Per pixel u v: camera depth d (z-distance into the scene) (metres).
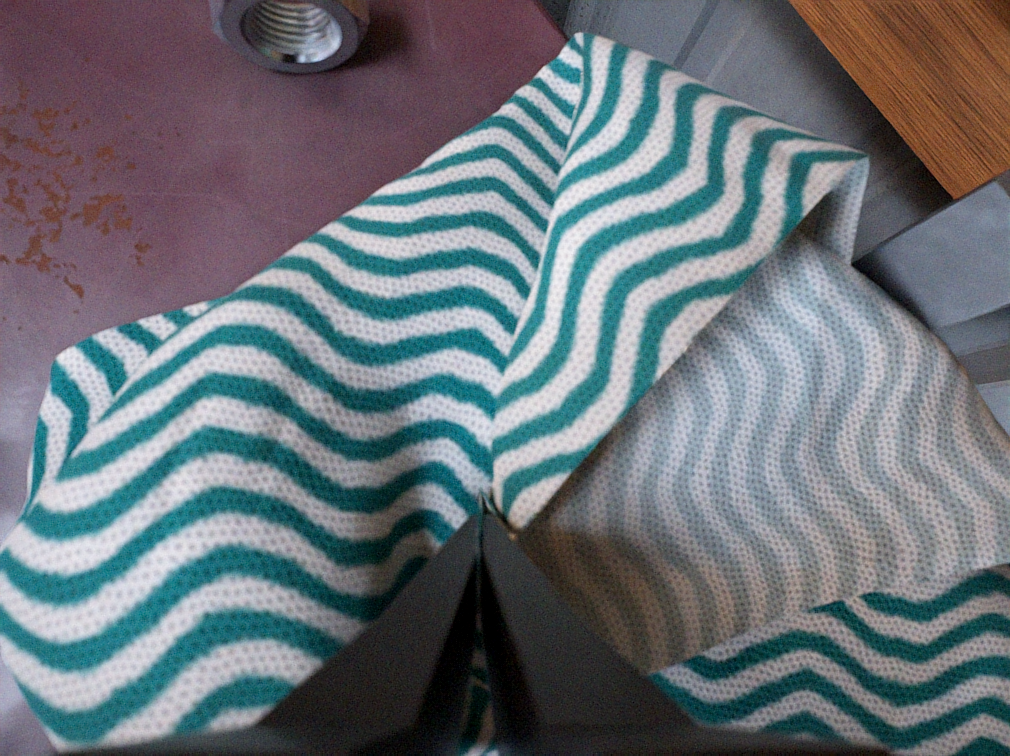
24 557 0.101
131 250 0.152
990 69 0.198
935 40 0.206
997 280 0.134
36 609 0.098
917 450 0.152
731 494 0.148
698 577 0.144
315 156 0.159
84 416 0.140
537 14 0.169
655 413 0.143
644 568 0.139
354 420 0.118
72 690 0.094
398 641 0.081
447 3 0.167
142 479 0.101
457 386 0.132
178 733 0.091
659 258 0.125
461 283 0.135
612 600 0.135
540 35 0.168
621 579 0.137
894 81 0.226
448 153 0.148
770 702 0.148
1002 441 0.155
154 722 0.091
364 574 0.110
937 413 0.152
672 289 0.123
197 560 0.098
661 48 0.376
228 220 0.155
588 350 0.123
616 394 0.120
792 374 0.149
